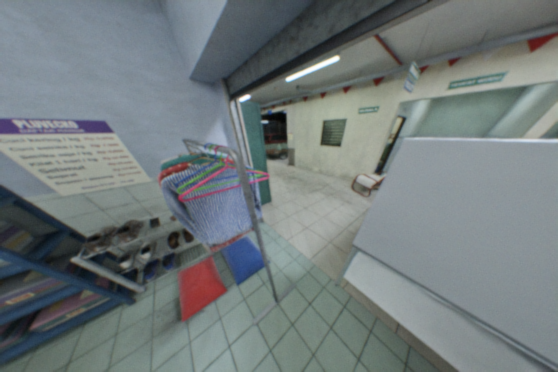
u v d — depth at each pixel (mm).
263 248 578
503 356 708
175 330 950
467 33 1511
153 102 931
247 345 878
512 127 2349
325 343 881
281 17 475
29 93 664
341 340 892
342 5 376
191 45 723
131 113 892
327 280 1253
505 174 318
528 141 282
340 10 383
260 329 948
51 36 638
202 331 943
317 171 4629
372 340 890
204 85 1059
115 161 940
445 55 1693
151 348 872
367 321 979
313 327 954
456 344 750
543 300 354
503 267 383
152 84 893
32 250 759
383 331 929
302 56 513
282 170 4870
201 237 805
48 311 907
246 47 639
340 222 2046
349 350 851
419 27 1411
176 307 1075
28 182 768
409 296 970
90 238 914
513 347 737
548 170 279
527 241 334
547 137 3273
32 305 762
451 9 1205
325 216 2196
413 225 513
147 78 870
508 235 353
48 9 610
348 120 3196
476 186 359
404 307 910
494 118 3679
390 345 868
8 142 684
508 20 1338
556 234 302
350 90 2908
